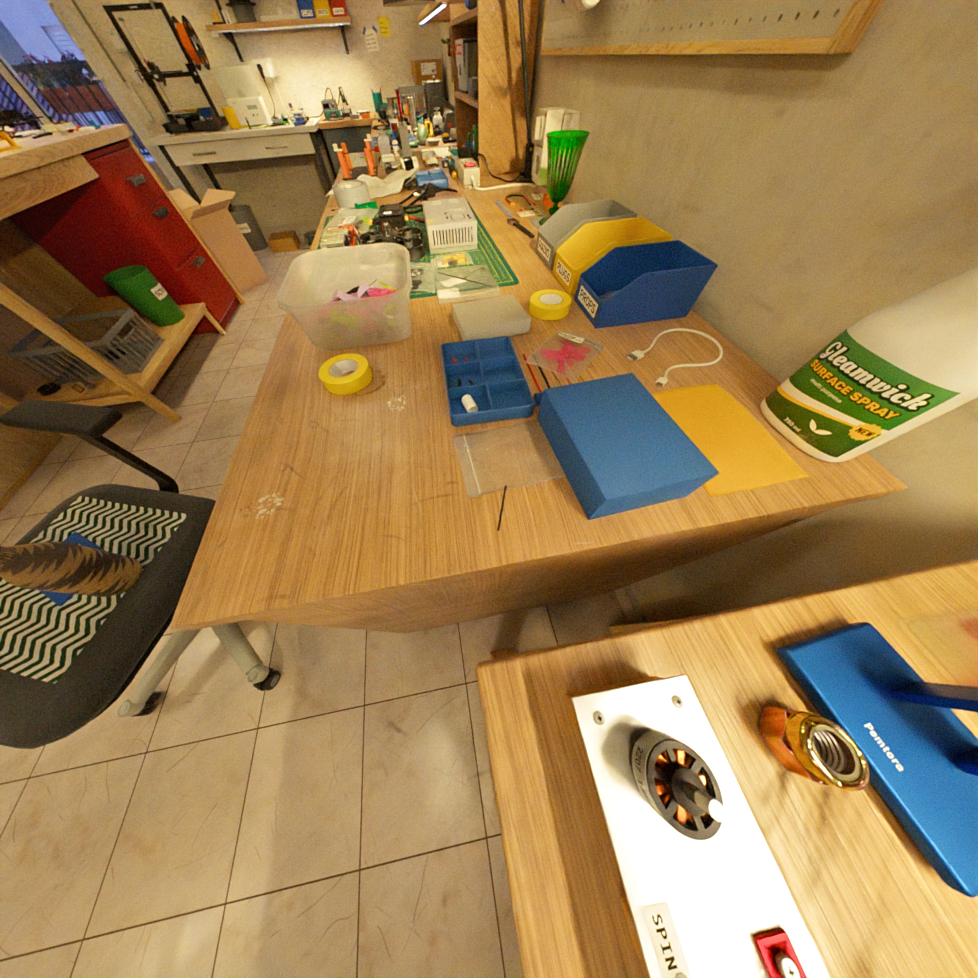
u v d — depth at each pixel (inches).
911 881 4.56
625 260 18.12
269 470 12.63
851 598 6.83
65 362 53.77
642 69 20.03
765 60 13.51
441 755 28.27
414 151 52.03
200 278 68.44
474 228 24.05
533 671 6.29
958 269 9.57
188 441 53.50
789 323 14.30
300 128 79.12
